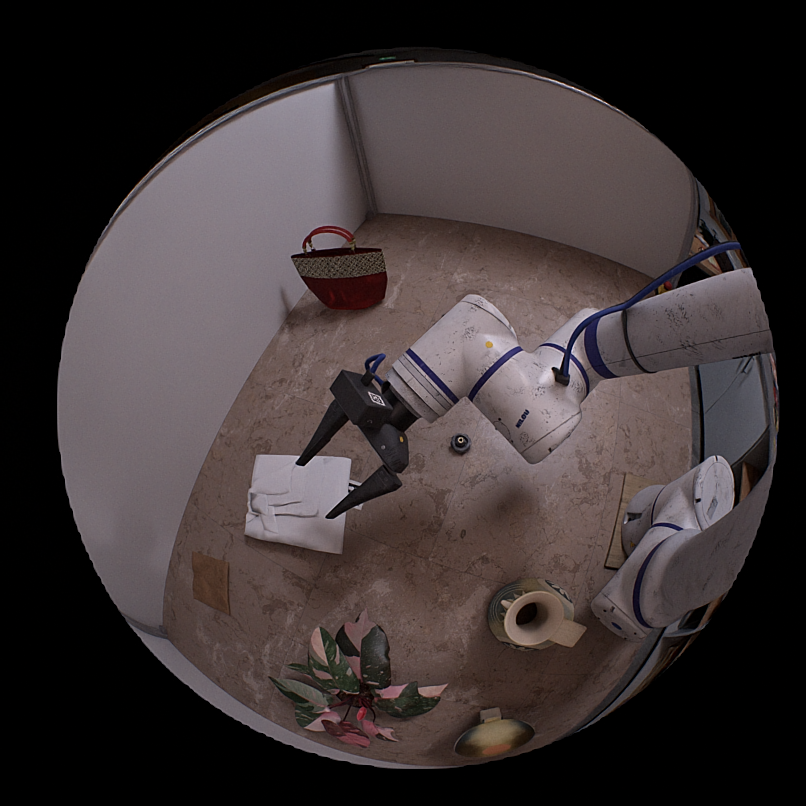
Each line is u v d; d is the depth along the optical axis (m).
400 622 0.603
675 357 0.266
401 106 0.735
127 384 0.501
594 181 0.765
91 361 0.359
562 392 0.396
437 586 0.635
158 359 0.586
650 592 0.282
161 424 0.637
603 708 0.678
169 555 0.682
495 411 0.416
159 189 0.344
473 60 1.987
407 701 0.412
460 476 0.739
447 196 1.087
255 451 0.818
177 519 0.725
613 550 0.602
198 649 0.540
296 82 2.466
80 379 0.323
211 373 0.780
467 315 0.424
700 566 0.189
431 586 0.636
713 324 0.192
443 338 0.428
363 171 1.045
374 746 0.397
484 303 0.421
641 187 0.662
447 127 0.792
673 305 0.245
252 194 0.663
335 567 0.671
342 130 0.830
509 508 0.694
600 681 0.435
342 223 1.115
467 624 0.588
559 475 0.712
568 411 0.384
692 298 0.215
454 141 0.844
